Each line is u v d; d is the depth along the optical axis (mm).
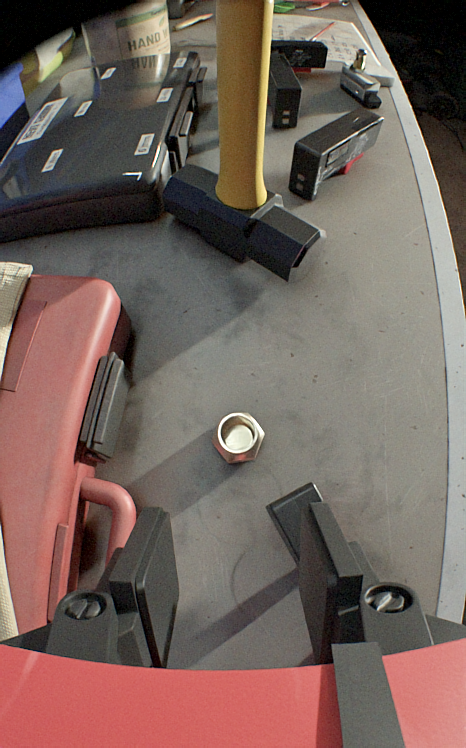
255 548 250
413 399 276
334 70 379
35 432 200
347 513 257
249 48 119
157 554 91
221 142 193
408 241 307
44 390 205
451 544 255
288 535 195
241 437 261
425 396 277
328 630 80
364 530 255
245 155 196
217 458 261
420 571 250
